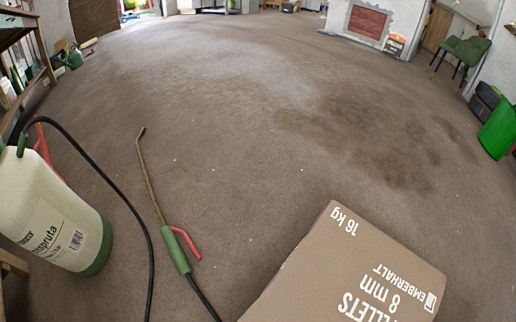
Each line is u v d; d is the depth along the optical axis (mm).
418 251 368
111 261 303
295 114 714
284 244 387
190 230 388
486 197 485
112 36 2363
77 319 171
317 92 859
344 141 630
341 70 1126
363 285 246
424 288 228
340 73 1083
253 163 535
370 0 1630
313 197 472
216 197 452
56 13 1252
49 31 1356
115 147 535
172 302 278
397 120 776
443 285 226
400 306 211
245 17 2667
